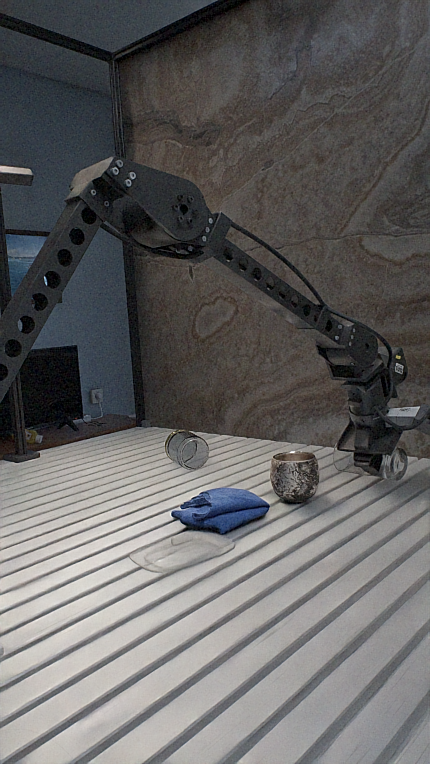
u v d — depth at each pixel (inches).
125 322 161.19
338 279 49.02
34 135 138.61
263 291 31.90
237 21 52.03
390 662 20.54
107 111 154.28
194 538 32.73
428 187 43.42
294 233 51.12
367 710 18.15
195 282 59.07
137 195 25.47
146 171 25.70
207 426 60.55
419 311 45.03
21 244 136.64
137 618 24.48
